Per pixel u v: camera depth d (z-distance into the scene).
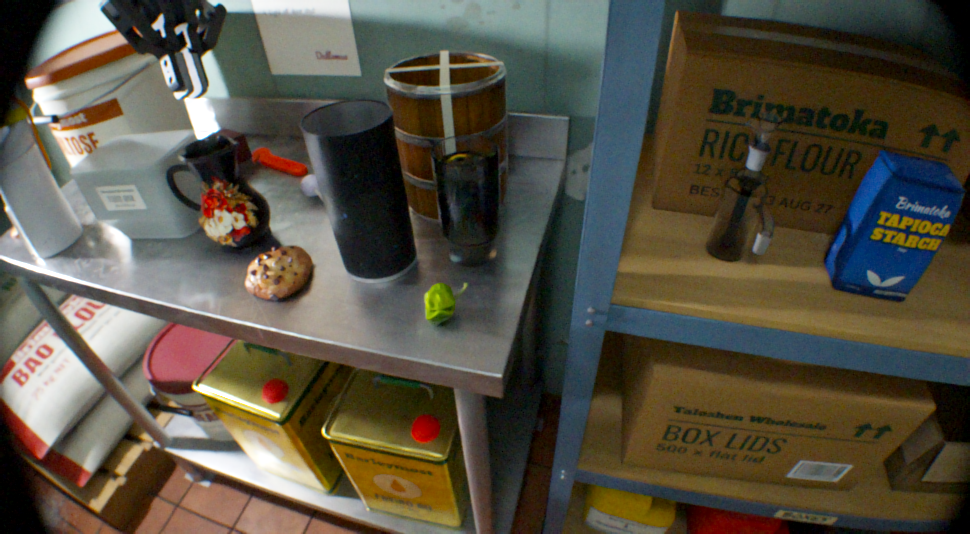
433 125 0.574
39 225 0.611
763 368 0.560
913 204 0.376
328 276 0.591
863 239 0.416
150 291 0.576
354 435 0.789
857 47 0.492
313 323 0.528
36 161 0.584
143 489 1.196
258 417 0.840
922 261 0.406
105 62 0.614
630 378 0.734
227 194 0.582
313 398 0.899
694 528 0.935
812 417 0.552
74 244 0.667
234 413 0.873
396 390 0.858
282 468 1.015
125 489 1.133
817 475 0.637
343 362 0.527
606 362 0.871
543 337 1.198
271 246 0.644
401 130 0.604
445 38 0.760
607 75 0.325
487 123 0.596
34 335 1.163
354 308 0.545
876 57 0.464
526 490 1.239
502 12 0.711
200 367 1.008
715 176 0.532
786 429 0.577
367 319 0.531
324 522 1.175
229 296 0.566
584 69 0.738
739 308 0.448
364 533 1.155
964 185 0.567
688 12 0.601
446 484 0.816
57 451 1.055
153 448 1.228
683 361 0.574
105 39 0.727
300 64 0.854
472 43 0.755
